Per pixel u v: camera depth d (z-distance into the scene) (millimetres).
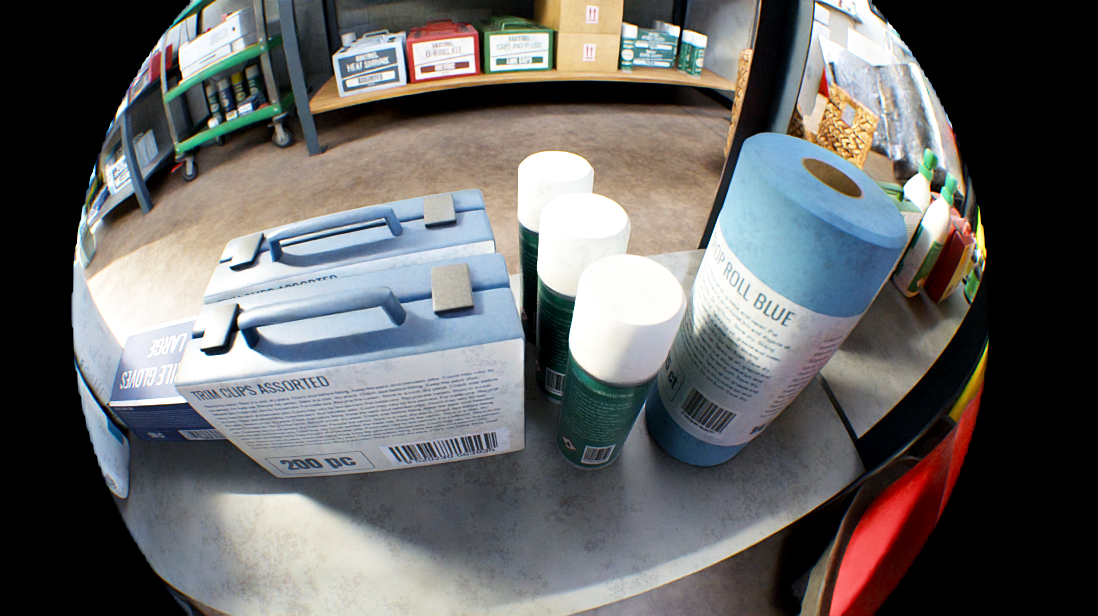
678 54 1852
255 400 222
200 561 236
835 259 155
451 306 240
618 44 1300
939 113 874
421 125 1406
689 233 931
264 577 249
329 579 262
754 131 431
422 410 268
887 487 337
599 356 222
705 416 285
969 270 520
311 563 270
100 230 1166
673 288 216
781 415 376
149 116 1225
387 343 227
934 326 460
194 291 787
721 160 1248
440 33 1206
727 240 215
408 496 325
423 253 288
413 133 1352
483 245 296
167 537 237
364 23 1454
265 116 1205
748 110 406
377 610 249
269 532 282
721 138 1401
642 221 958
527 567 285
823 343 194
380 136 1351
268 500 305
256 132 1580
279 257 281
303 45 1427
